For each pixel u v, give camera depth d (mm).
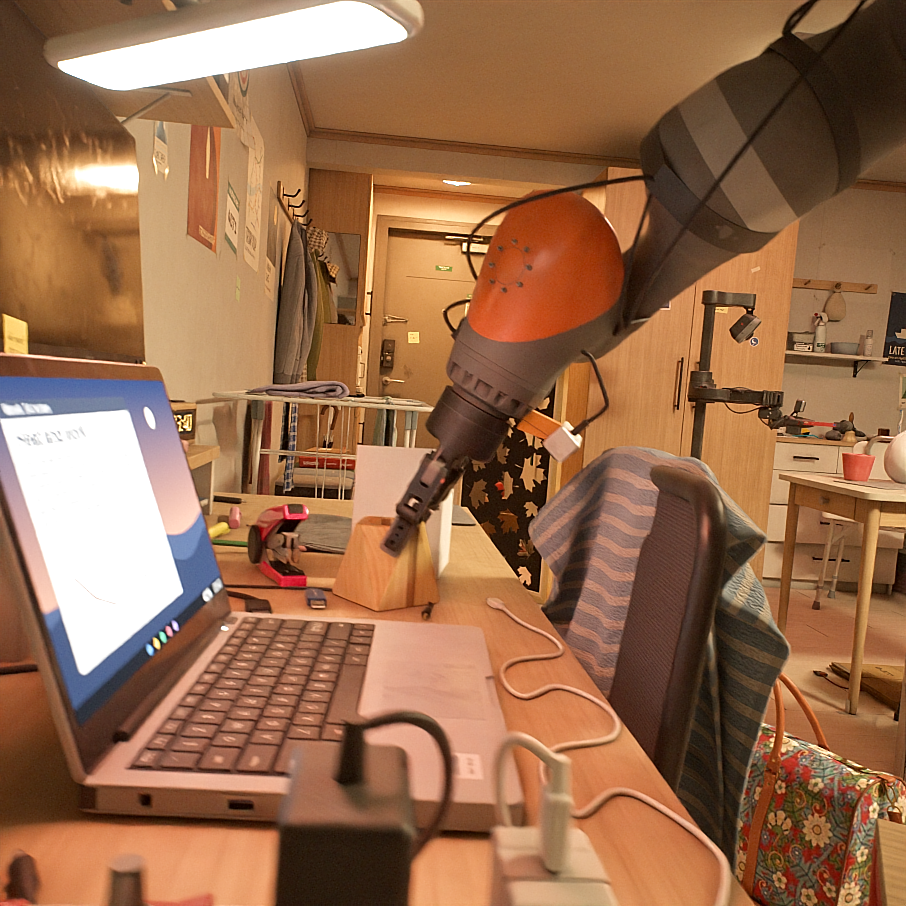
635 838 433
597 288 768
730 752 697
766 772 1674
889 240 5041
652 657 671
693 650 590
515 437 4068
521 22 3186
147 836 403
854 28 686
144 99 1330
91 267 973
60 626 429
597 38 3280
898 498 2702
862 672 3167
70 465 489
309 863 204
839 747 2512
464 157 4797
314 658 620
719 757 688
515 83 3806
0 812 417
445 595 910
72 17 1040
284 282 3840
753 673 684
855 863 1536
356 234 4995
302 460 4193
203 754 453
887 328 5083
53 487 461
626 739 558
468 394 816
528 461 5485
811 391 5077
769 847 1635
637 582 752
